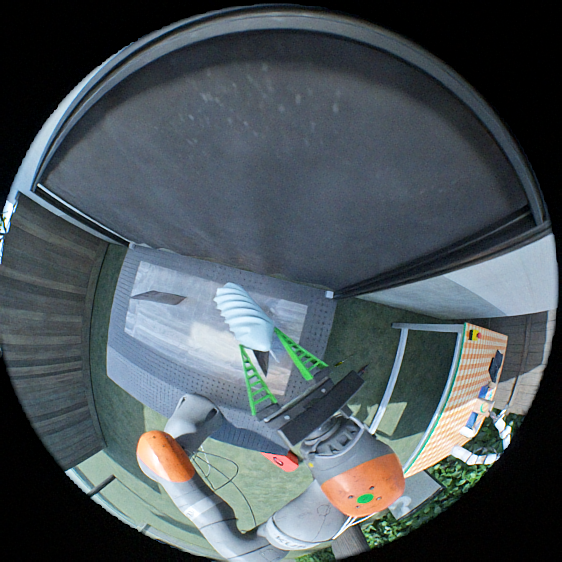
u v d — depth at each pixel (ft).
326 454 0.427
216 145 0.440
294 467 3.259
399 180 0.370
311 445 0.508
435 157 0.221
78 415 2.245
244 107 0.281
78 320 3.737
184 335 2.187
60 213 1.830
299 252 1.315
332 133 0.330
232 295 0.973
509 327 1.830
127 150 0.398
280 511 0.346
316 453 0.440
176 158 0.499
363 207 0.571
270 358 2.146
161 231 1.514
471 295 1.678
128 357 2.102
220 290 1.035
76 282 3.576
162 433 0.975
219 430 1.934
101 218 1.367
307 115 0.294
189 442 1.254
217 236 1.361
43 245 1.606
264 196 0.714
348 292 1.695
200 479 0.710
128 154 0.431
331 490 0.315
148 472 0.541
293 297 2.322
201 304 2.265
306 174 0.536
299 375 2.112
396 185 0.395
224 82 0.192
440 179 0.276
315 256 1.253
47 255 1.887
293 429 0.421
